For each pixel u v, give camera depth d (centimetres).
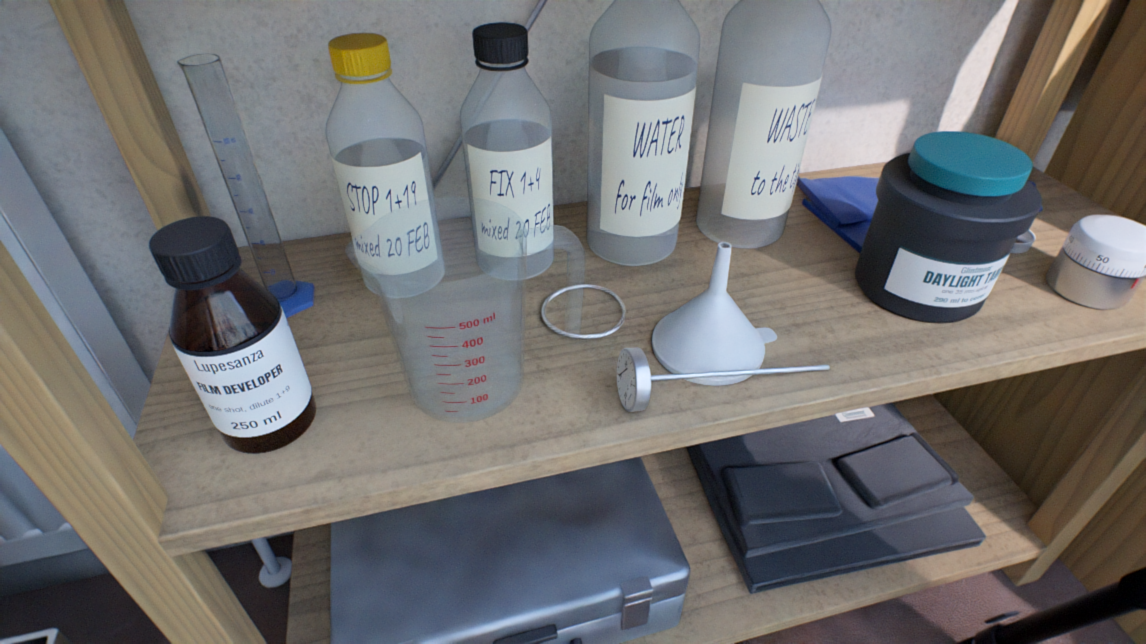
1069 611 59.9
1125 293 53.4
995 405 92.3
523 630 60.9
